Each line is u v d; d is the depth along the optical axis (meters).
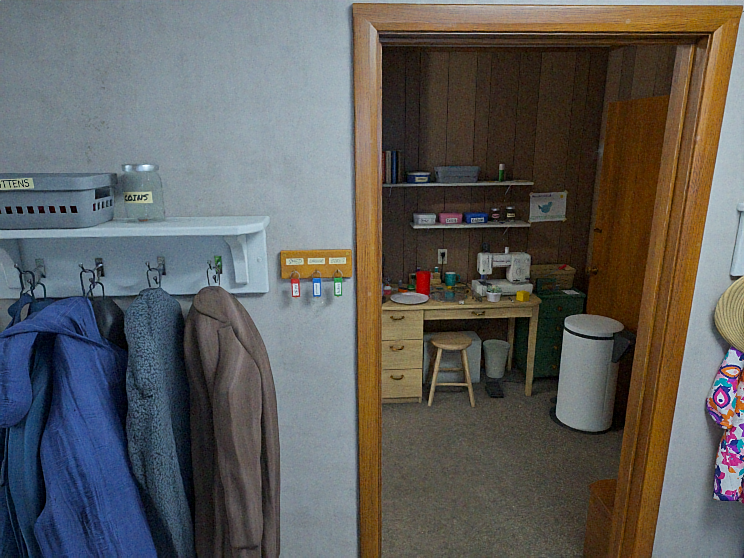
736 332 1.432
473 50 3.594
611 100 3.641
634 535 1.644
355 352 1.420
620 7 1.220
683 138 1.364
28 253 1.273
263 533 1.305
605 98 3.720
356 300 1.371
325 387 1.442
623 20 1.231
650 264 1.518
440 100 3.672
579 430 3.287
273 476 1.286
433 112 3.690
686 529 1.651
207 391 1.259
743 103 1.314
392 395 3.621
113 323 1.263
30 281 1.233
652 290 1.493
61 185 1.075
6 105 1.203
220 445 1.193
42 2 1.154
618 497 1.725
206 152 1.259
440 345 3.554
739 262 1.403
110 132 1.233
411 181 3.653
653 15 1.231
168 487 1.203
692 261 1.400
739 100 1.312
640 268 3.185
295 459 1.494
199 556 1.317
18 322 1.225
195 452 1.279
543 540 2.407
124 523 1.175
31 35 1.170
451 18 1.204
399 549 2.357
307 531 1.560
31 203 1.091
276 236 1.323
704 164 1.334
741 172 1.360
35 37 1.171
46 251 1.274
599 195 3.557
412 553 2.334
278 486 1.441
